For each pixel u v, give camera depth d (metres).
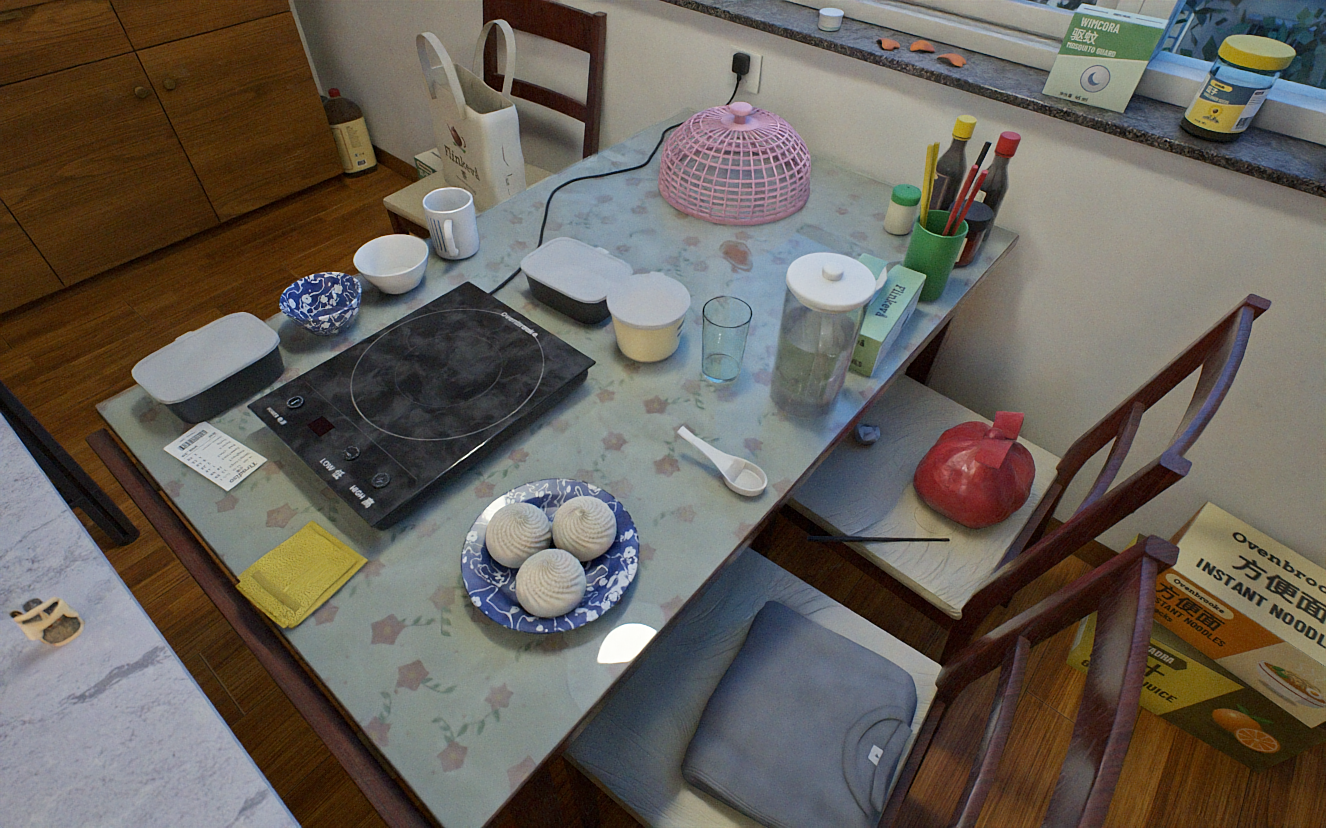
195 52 2.197
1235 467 1.327
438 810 0.633
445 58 1.594
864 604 1.589
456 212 1.145
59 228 2.147
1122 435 1.081
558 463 0.911
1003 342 1.506
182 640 1.508
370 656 0.730
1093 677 0.668
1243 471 1.322
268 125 2.466
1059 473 1.296
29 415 1.374
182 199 2.370
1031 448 1.329
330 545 0.803
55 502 0.696
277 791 1.308
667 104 1.761
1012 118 1.253
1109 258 1.273
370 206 2.727
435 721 0.686
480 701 0.700
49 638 0.582
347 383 0.936
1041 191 1.288
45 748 0.539
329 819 1.278
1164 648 1.317
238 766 0.532
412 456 0.851
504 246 1.251
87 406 1.976
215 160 2.390
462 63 2.223
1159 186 1.162
